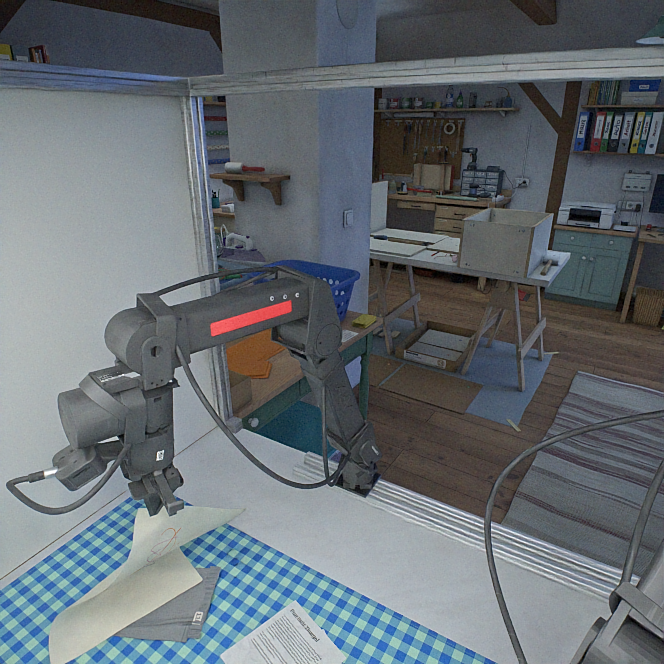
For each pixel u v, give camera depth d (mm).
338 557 770
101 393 474
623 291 4495
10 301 659
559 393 2906
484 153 4790
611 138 3891
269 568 749
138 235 821
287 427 2177
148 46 3590
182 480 577
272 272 684
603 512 1984
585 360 3322
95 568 745
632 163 4116
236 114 2220
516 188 4679
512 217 3009
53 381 739
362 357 2096
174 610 663
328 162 2120
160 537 633
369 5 2115
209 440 1063
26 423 714
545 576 727
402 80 624
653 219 4167
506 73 559
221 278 2042
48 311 709
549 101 4314
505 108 4373
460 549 784
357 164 2327
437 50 4534
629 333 3764
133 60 3516
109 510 863
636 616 355
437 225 4779
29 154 640
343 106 2121
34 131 639
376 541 801
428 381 3038
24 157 635
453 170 4916
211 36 4048
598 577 722
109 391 481
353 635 647
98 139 721
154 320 496
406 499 879
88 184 723
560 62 532
